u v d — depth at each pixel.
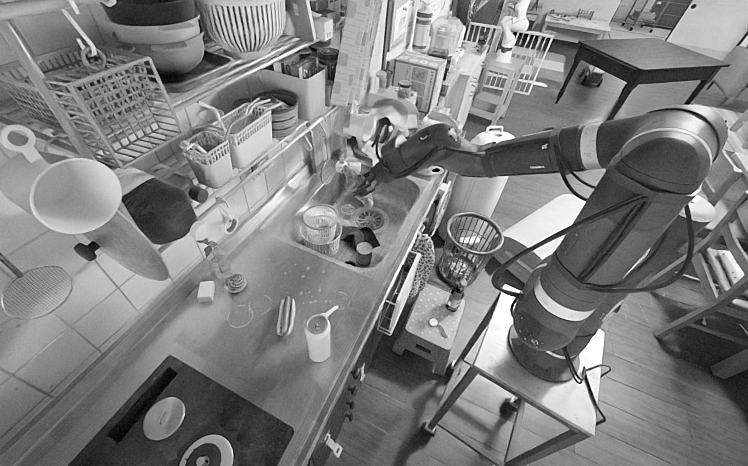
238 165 0.805
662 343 1.926
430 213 1.926
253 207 1.263
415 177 1.578
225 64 0.636
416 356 1.787
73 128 0.424
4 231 0.589
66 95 0.390
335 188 1.640
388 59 2.042
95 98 0.417
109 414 0.812
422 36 1.258
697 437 1.584
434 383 1.693
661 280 2.125
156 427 0.788
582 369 0.980
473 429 1.554
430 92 2.010
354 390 1.153
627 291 0.540
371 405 1.602
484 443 1.516
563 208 2.355
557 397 0.920
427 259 1.520
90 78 0.365
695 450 1.545
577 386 0.944
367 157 1.669
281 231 1.282
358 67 1.016
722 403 1.704
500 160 0.752
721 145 0.470
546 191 2.905
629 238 0.477
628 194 0.455
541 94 4.431
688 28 5.385
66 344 0.766
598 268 0.508
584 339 0.854
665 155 0.422
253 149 0.822
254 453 0.767
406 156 0.796
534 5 5.730
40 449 0.755
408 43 1.297
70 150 0.458
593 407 0.906
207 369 0.900
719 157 1.946
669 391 1.732
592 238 0.511
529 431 1.562
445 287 2.119
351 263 1.402
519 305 0.723
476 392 1.673
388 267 1.184
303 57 1.085
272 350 0.947
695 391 1.739
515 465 1.211
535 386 0.937
